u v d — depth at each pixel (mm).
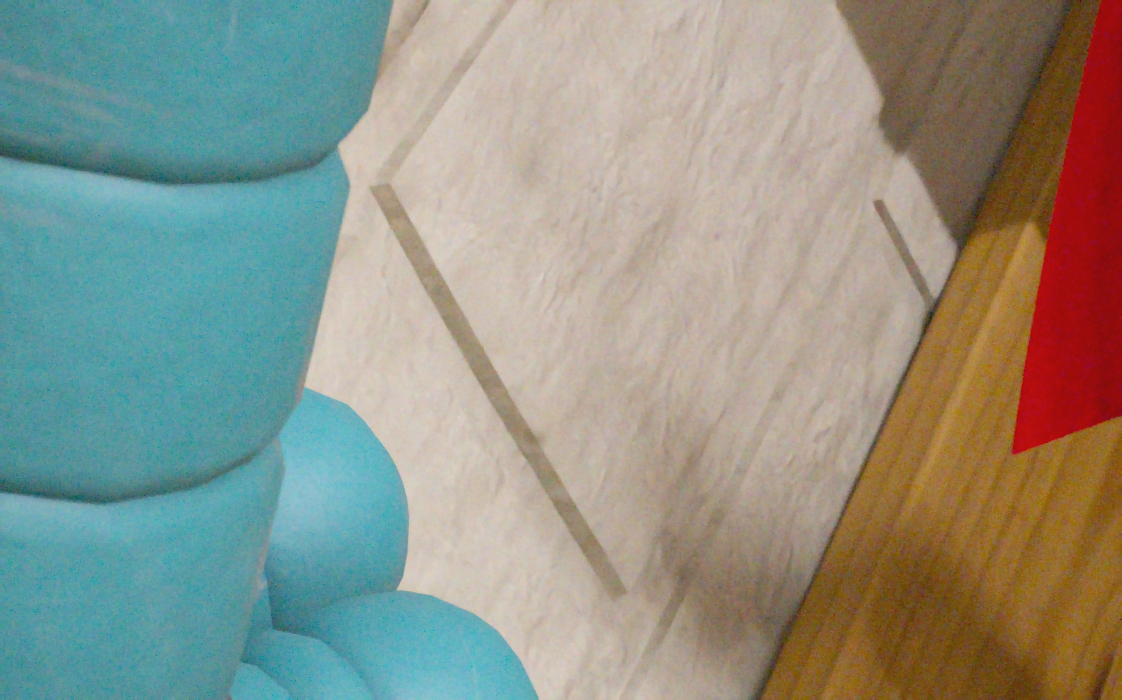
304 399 136
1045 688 588
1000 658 575
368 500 134
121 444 60
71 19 57
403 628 118
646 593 524
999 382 594
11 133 58
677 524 536
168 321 60
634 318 527
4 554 60
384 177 482
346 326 463
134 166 59
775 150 577
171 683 65
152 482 62
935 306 624
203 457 63
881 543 551
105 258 59
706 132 558
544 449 500
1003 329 600
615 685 512
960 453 576
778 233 573
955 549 568
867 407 591
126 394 60
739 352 554
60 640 61
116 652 62
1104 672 611
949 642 560
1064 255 449
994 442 588
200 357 61
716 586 535
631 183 534
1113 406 477
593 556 511
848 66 607
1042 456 604
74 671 62
